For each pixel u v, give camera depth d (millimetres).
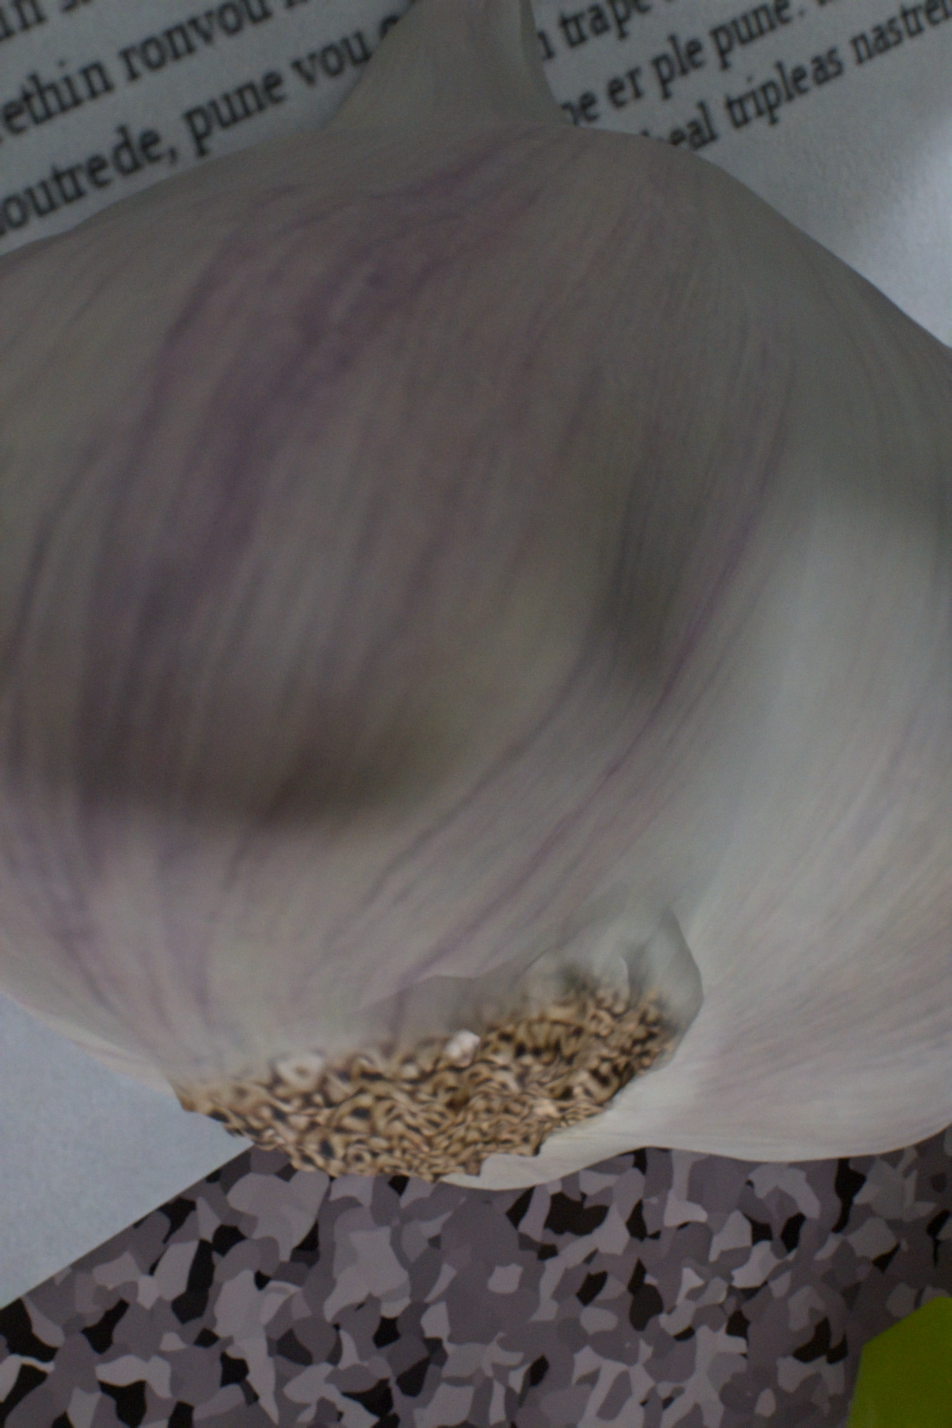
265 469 106
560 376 114
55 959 115
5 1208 161
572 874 118
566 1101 125
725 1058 131
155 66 158
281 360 108
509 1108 126
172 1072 122
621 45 174
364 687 105
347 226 116
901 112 186
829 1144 137
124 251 116
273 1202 171
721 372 121
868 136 185
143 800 107
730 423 119
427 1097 120
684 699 118
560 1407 185
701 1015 128
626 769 116
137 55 157
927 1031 132
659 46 175
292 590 105
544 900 117
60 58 155
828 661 122
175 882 109
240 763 105
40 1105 161
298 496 106
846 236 185
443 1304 179
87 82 156
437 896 112
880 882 125
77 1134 163
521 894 116
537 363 114
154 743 106
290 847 109
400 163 128
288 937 113
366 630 105
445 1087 120
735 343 122
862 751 122
